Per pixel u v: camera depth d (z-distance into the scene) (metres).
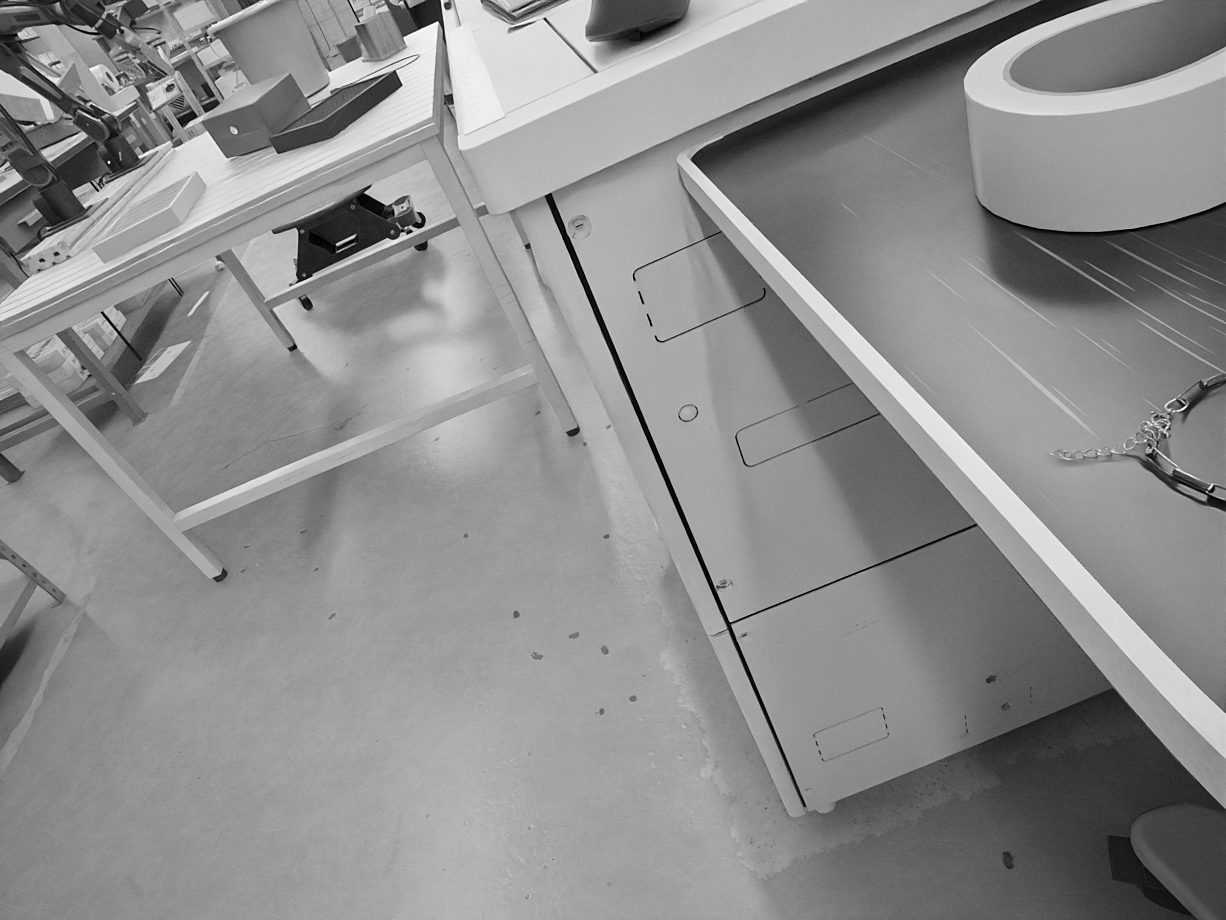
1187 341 0.246
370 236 3.314
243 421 2.752
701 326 0.606
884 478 0.734
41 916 1.457
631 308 0.586
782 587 0.794
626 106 0.485
